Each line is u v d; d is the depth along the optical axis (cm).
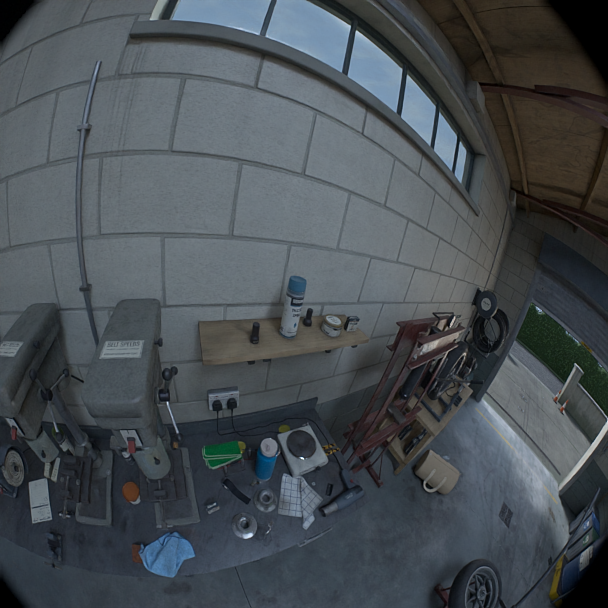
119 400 29.0
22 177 20.2
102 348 36.6
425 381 139.3
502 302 261.0
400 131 71.4
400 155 78.2
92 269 47.8
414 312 141.7
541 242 176.2
